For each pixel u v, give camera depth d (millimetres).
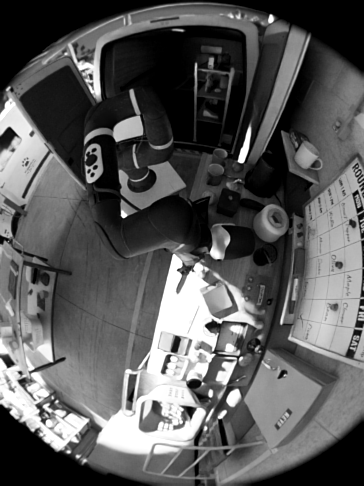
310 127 444
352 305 210
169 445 162
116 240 294
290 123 654
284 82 284
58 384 1074
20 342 543
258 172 673
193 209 296
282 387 266
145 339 1410
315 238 457
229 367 586
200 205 687
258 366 575
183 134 2044
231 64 1022
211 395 667
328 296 321
